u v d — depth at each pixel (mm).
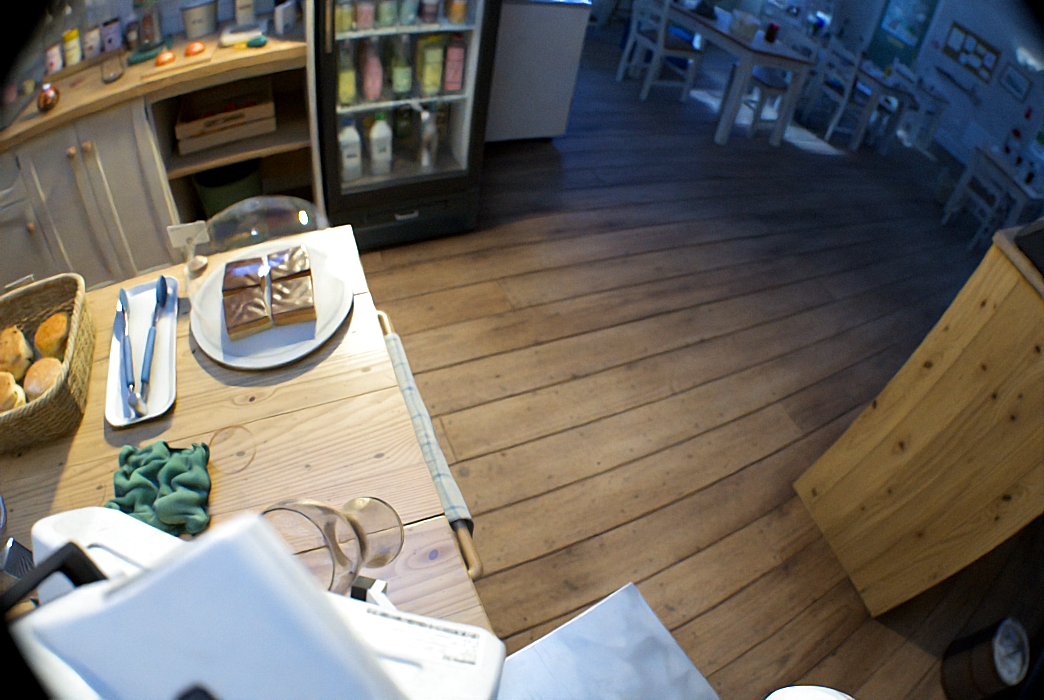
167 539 180
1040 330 774
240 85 1682
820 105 4762
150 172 1370
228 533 80
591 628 568
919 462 1161
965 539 1016
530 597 1318
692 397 1850
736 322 2150
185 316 617
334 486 513
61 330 494
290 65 1394
